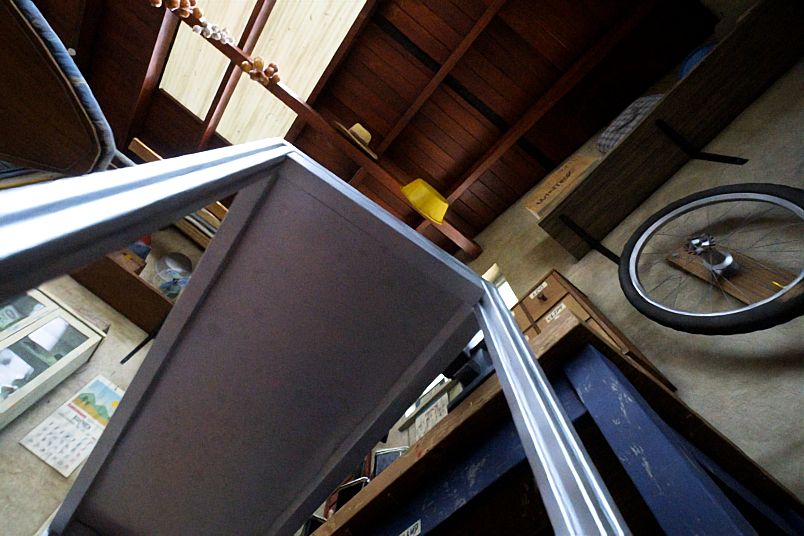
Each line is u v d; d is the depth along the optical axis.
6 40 0.554
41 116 0.579
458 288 0.543
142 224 0.248
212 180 0.316
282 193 0.579
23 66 0.562
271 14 2.336
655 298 1.090
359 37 2.191
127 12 2.535
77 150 0.586
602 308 1.228
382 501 0.685
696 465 0.384
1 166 2.604
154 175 0.268
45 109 0.575
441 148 2.349
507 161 2.267
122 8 2.532
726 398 0.794
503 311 0.511
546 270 1.620
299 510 0.696
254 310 0.640
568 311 0.584
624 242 1.341
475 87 2.135
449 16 2.015
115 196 0.232
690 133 1.314
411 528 0.615
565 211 1.436
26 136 0.591
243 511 0.768
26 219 0.178
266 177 0.536
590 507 0.245
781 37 1.211
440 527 0.575
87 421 1.786
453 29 2.040
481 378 0.646
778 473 0.661
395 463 0.701
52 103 0.571
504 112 2.150
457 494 0.582
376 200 2.640
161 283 2.751
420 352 0.622
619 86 1.940
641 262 1.218
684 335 0.952
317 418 0.683
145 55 2.482
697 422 0.568
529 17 1.918
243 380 0.682
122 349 2.176
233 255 0.618
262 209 0.590
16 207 0.173
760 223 0.977
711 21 1.729
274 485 0.739
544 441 0.306
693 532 0.327
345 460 0.652
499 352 0.430
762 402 0.741
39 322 1.793
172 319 0.619
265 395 0.684
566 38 1.912
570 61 1.952
